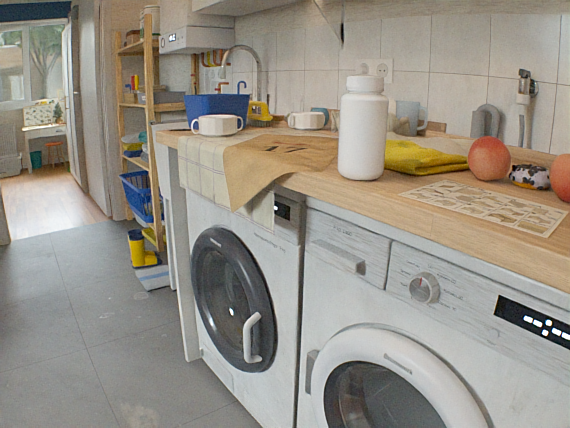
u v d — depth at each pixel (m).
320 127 1.204
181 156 1.053
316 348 0.855
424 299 0.562
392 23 1.177
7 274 2.119
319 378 0.791
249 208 0.809
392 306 0.650
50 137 5.322
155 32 2.180
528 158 0.836
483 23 0.930
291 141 0.964
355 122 0.567
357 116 0.563
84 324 1.713
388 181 0.604
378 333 0.655
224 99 1.148
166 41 1.992
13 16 4.420
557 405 0.420
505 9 0.869
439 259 0.557
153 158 2.328
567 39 0.757
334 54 1.416
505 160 0.589
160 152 1.725
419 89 1.157
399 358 0.600
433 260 0.562
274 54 1.708
